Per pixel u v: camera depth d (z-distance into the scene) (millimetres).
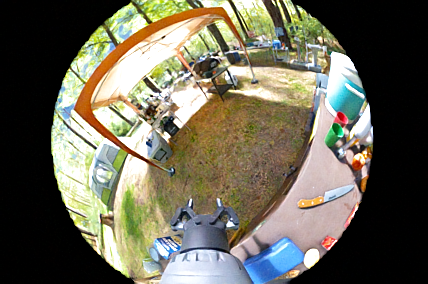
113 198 3083
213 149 1645
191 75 6060
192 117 2549
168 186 1674
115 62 482
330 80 174
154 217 1391
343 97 126
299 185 249
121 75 1616
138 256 786
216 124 1938
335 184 143
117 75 1308
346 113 143
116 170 4014
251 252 185
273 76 1939
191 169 1634
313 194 195
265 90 1800
